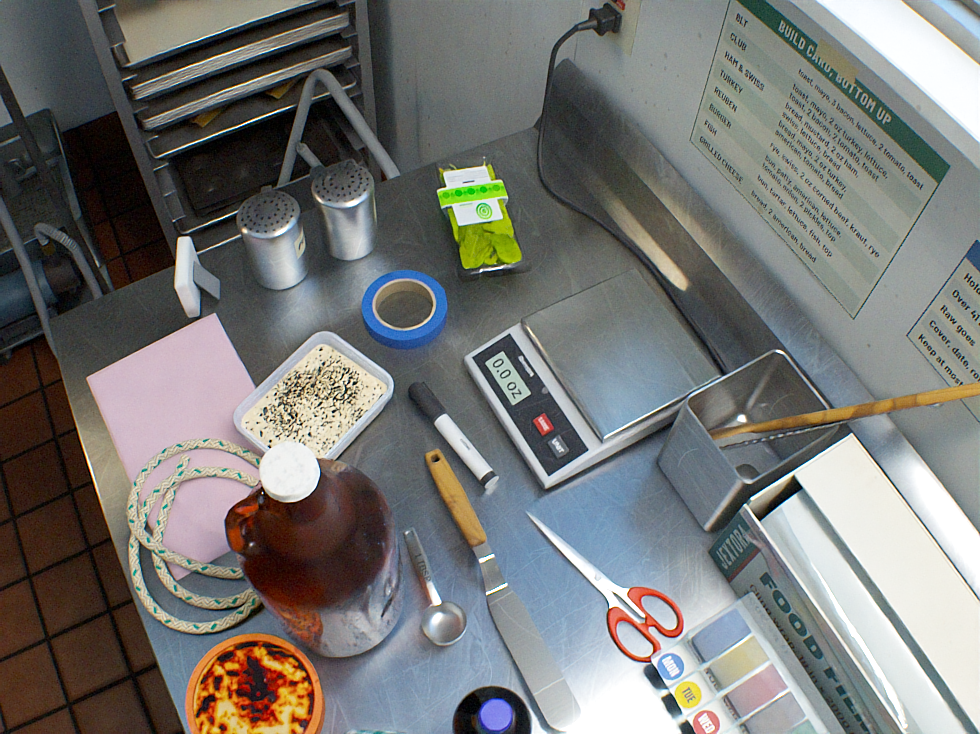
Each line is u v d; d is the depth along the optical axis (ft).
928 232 2.153
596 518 2.664
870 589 2.172
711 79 2.729
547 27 3.556
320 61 5.191
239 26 4.669
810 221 2.586
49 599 5.308
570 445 2.689
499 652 2.425
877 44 1.960
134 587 2.479
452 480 2.651
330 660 2.393
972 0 1.982
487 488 2.710
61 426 6.030
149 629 2.410
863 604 2.163
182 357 2.920
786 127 2.502
